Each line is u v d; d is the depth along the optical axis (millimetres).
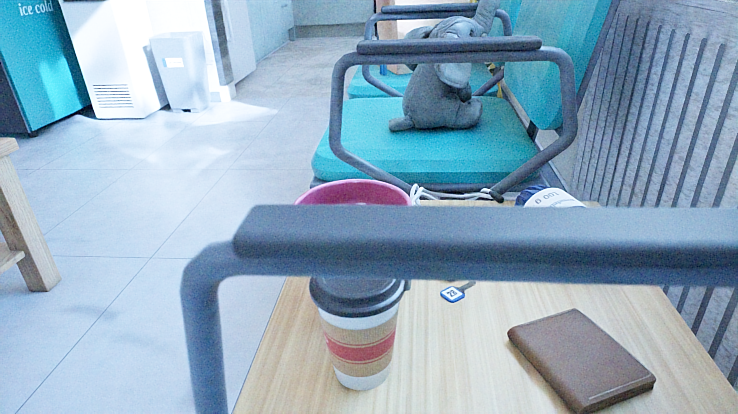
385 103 1206
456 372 481
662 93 839
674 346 499
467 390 460
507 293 587
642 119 912
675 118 803
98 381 1030
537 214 239
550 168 1771
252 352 1088
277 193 1820
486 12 972
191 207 1746
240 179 1951
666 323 530
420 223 236
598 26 746
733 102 650
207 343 284
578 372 452
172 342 1127
